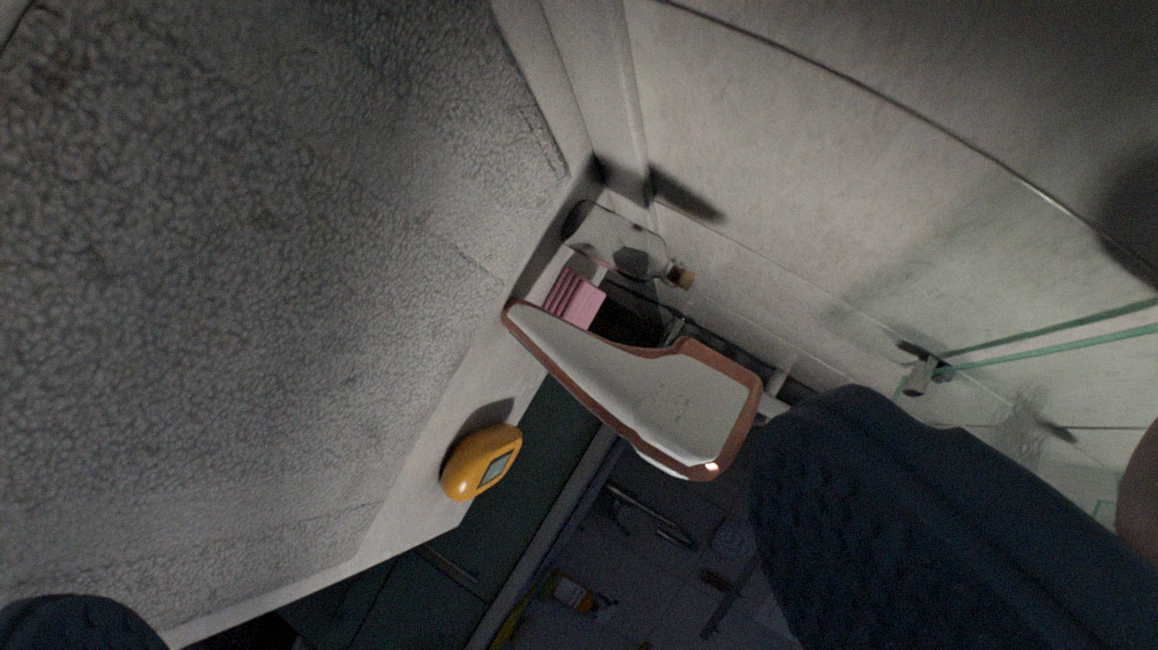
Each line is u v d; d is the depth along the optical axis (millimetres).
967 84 148
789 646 1513
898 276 313
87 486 131
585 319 522
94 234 106
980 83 144
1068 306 215
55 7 72
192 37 105
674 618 1589
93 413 125
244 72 123
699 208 412
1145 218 136
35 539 117
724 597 1573
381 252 223
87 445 127
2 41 68
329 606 1186
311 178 167
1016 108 142
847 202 272
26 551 114
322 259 192
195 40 106
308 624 1190
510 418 553
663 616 1596
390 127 188
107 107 94
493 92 233
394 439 324
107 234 109
